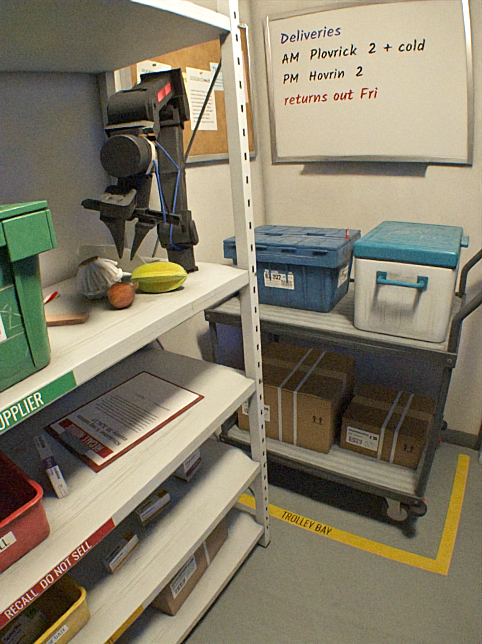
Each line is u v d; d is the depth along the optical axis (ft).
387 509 4.314
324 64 4.402
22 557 1.770
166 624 3.057
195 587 3.426
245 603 3.610
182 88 2.446
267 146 5.314
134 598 2.435
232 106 2.464
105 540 2.921
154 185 3.801
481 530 3.993
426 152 4.218
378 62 4.061
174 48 2.511
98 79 2.957
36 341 1.658
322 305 4.105
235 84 2.387
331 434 4.639
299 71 4.602
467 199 4.201
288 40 4.488
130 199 1.826
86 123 2.990
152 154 1.898
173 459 2.495
